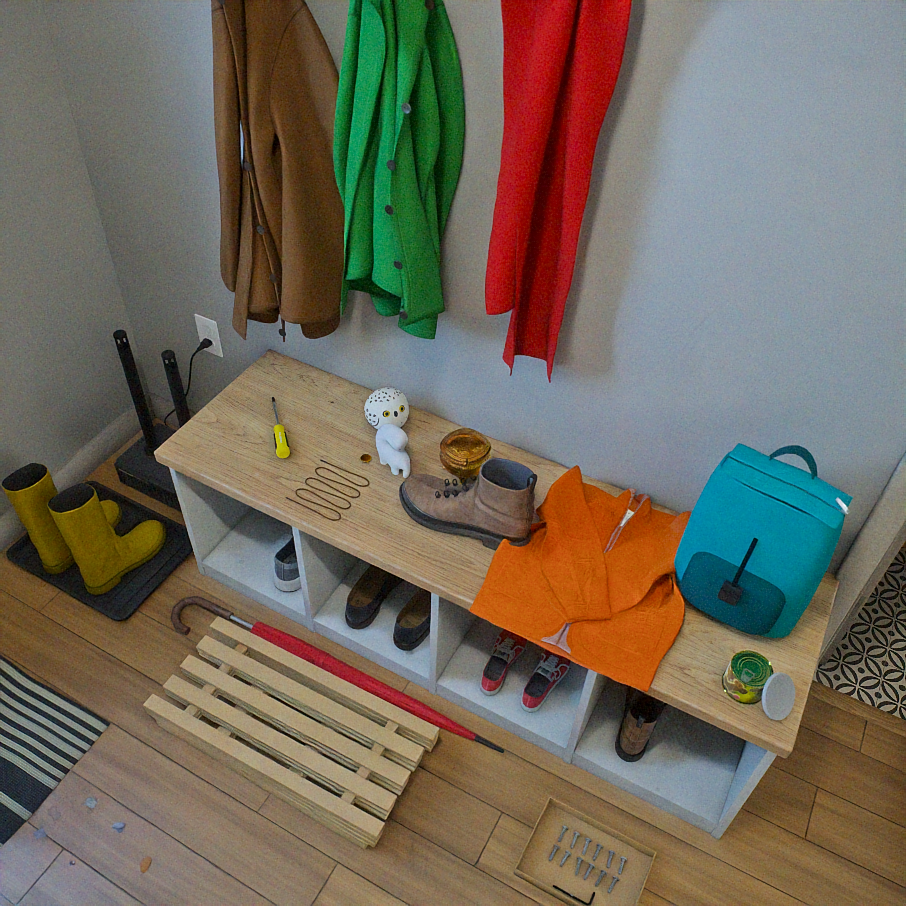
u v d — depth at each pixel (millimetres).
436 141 1434
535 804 1822
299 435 1931
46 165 1953
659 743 1863
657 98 1292
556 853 1748
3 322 2007
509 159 1374
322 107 1527
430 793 1832
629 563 1680
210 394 2414
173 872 1700
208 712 1848
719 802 1774
